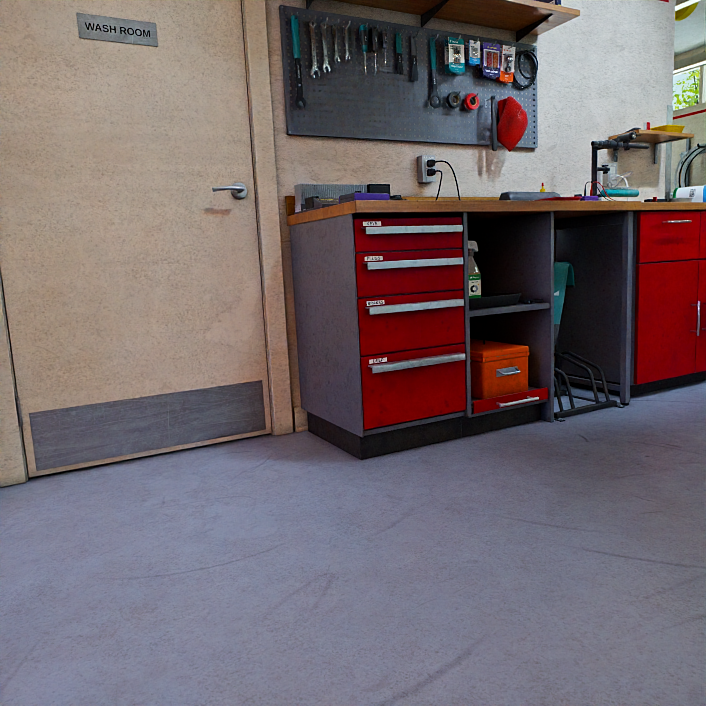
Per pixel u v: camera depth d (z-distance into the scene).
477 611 1.219
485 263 2.779
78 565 1.497
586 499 1.739
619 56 3.263
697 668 1.024
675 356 2.927
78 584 1.405
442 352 2.233
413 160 2.732
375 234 2.047
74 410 2.183
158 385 2.314
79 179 2.110
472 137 2.846
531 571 1.362
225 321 2.409
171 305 2.304
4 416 2.064
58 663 1.122
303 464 2.164
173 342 2.323
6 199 2.015
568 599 1.245
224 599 1.310
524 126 2.836
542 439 2.314
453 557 1.443
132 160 2.184
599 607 1.212
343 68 2.504
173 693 1.027
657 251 2.781
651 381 2.863
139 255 2.230
